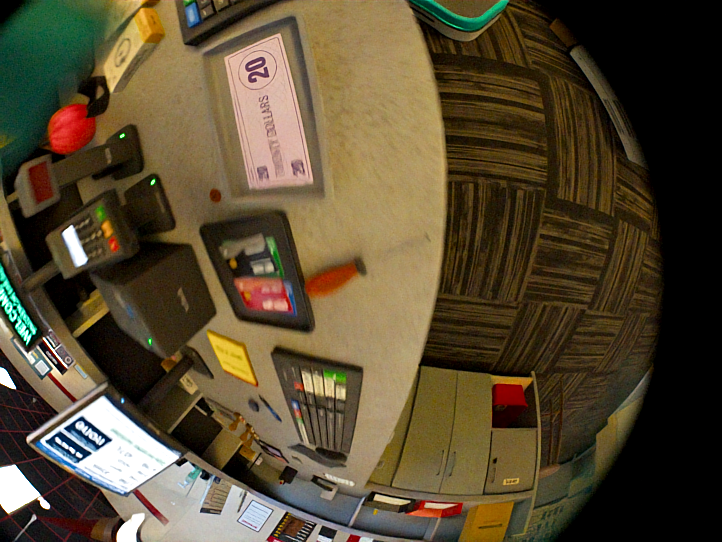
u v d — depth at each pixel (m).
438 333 1.259
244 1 0.111
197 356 0.617
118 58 0.189
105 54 0.213
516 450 0.605
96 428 0.350
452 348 1.253
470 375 1.162
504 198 0.714
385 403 0.348
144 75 0.219
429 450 0.874
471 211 0.841
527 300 0.835
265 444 0.920
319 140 0.175
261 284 0.323
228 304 0.402
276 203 0.229
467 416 0.944
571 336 0.675
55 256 0.261
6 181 0.310
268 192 0.243
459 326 1.157
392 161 0.171
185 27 0.140
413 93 0.129
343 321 0.295
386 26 0.099
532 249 0.720
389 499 0.792
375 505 0.901
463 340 1.183
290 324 0.341
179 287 0.341
